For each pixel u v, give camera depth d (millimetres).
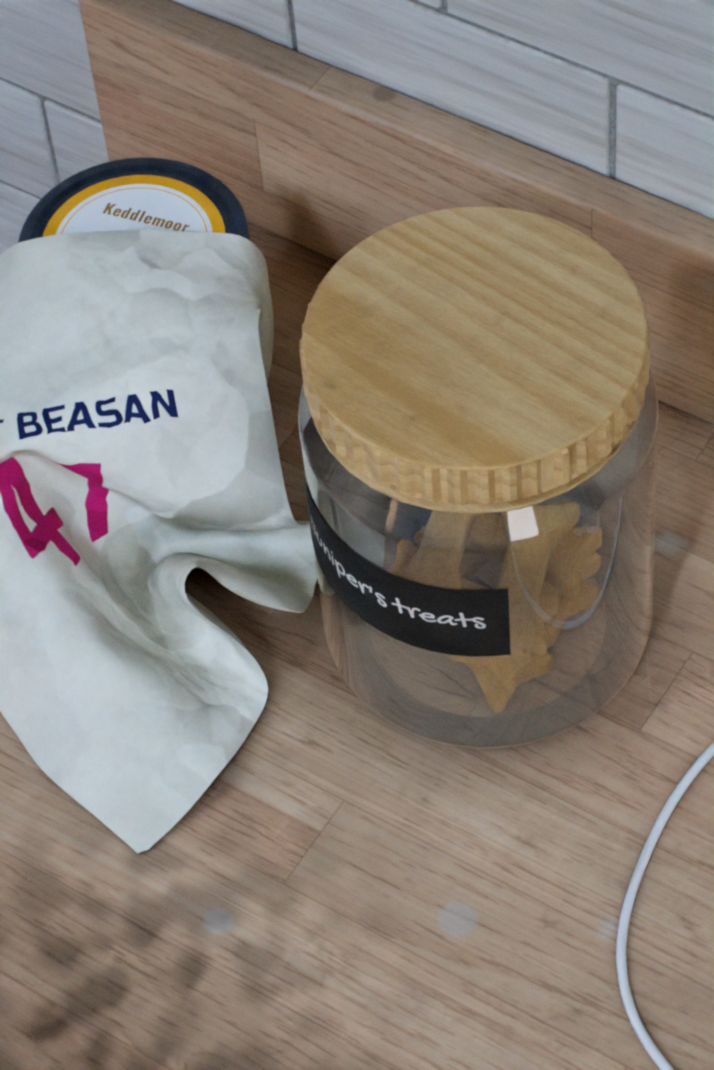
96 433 1090
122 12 1208
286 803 1084
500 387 978
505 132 1152
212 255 1121
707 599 1129
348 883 1062
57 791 1094
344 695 1112
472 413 972
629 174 1128
